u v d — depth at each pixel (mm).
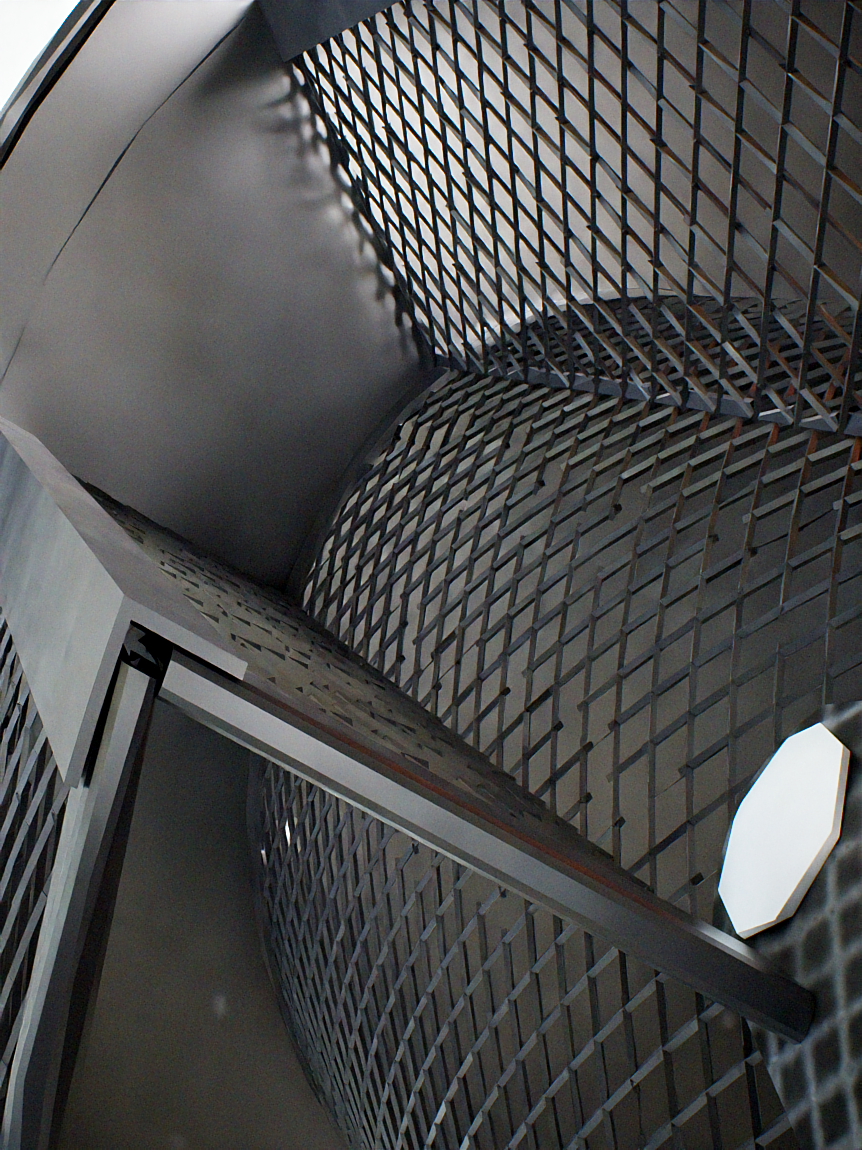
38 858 129
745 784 141
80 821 112
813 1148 116
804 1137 117
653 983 142
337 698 154
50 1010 113
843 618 141
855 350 151
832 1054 117
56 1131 114
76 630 124
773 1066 123
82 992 113
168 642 114
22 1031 113
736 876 131
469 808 116
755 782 137
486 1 192
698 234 169
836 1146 114
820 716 134
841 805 126
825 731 130
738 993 119
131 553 149
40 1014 113
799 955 124
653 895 125
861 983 117
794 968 124
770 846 128
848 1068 115
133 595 115
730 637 153
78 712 114
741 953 120
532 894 117
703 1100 132
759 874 128
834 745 128
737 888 130
